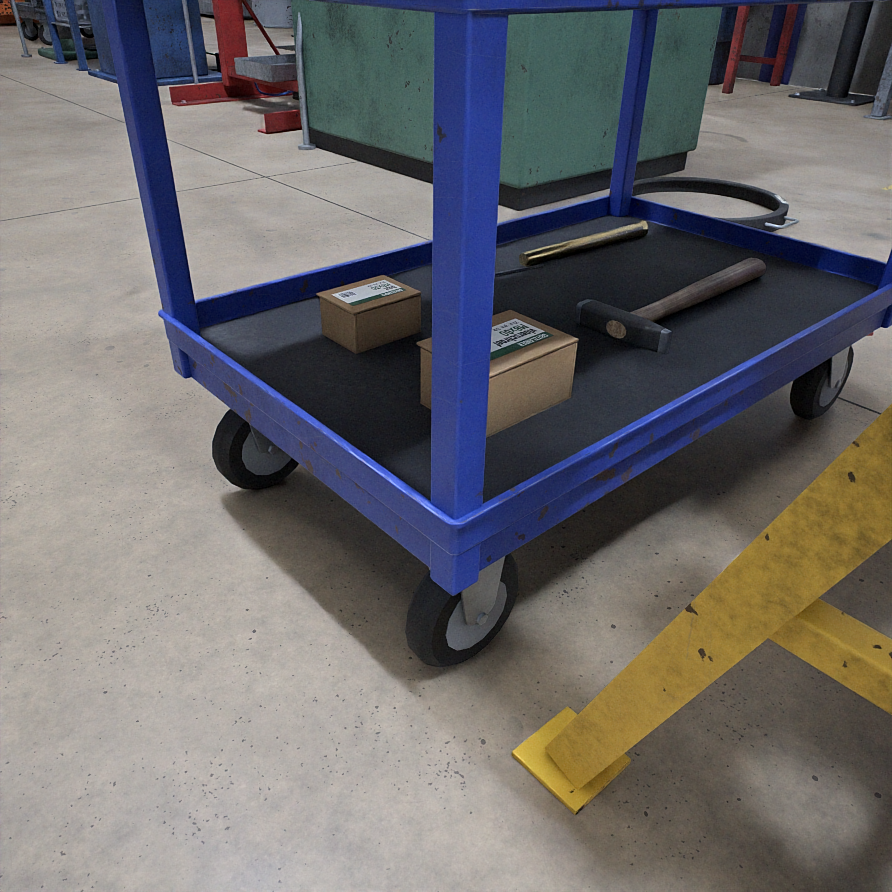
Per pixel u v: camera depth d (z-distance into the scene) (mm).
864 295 983
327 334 840
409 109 2139
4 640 727
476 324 457
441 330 464
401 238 1781
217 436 871
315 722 657
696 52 2178
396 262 1013
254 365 782
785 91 3962
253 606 771
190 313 817
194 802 593
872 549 344
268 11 6538
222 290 1486
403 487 559
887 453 324
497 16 373
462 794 603
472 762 627
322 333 848
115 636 734
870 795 610
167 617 756
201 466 978
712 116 3275
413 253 1026
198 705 669
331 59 2324
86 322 1346
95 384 1156
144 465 978
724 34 3984
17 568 811
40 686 683
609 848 569
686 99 2239
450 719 662
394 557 838
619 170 1227
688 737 652
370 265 986
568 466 589
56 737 639
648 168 2289
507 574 690
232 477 891
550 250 1062
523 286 985
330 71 2348
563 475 598
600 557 845
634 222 1235
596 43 1896
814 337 836
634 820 588
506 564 681
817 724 665
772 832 582
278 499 923
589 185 2138
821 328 828
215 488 939
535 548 856
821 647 392
